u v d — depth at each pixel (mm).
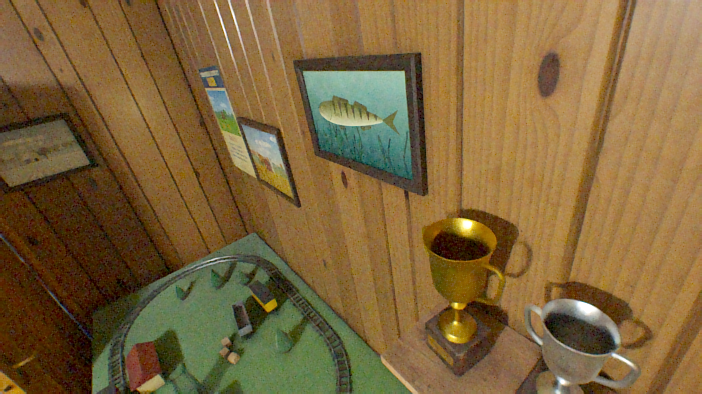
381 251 871
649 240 360
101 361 1406
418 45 496
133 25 1649
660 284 369
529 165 434
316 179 1012
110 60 1631
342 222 992
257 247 2012
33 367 1244
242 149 1557
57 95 1546
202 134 2014
